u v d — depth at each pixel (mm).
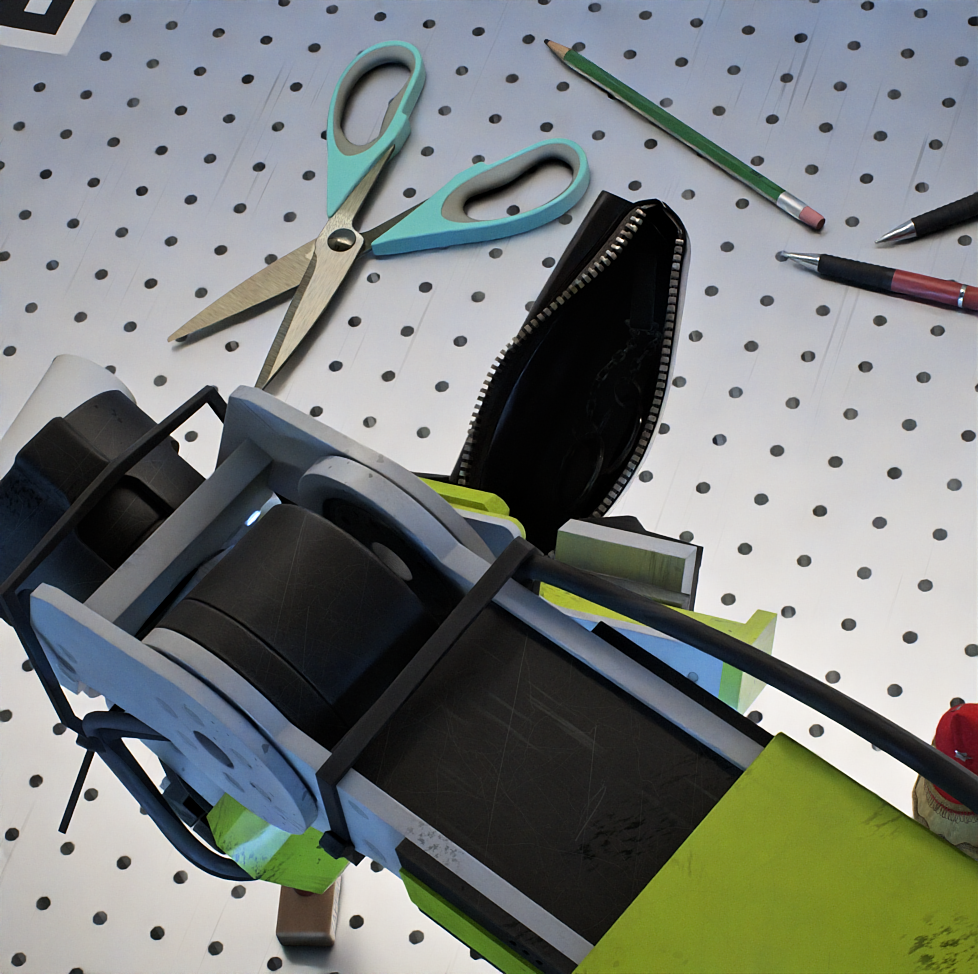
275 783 598
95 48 1375
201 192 1315
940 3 1308
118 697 644
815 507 1172
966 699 1112
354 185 1290
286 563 605
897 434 1184
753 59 1307
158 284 1289
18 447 1198
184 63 1361
